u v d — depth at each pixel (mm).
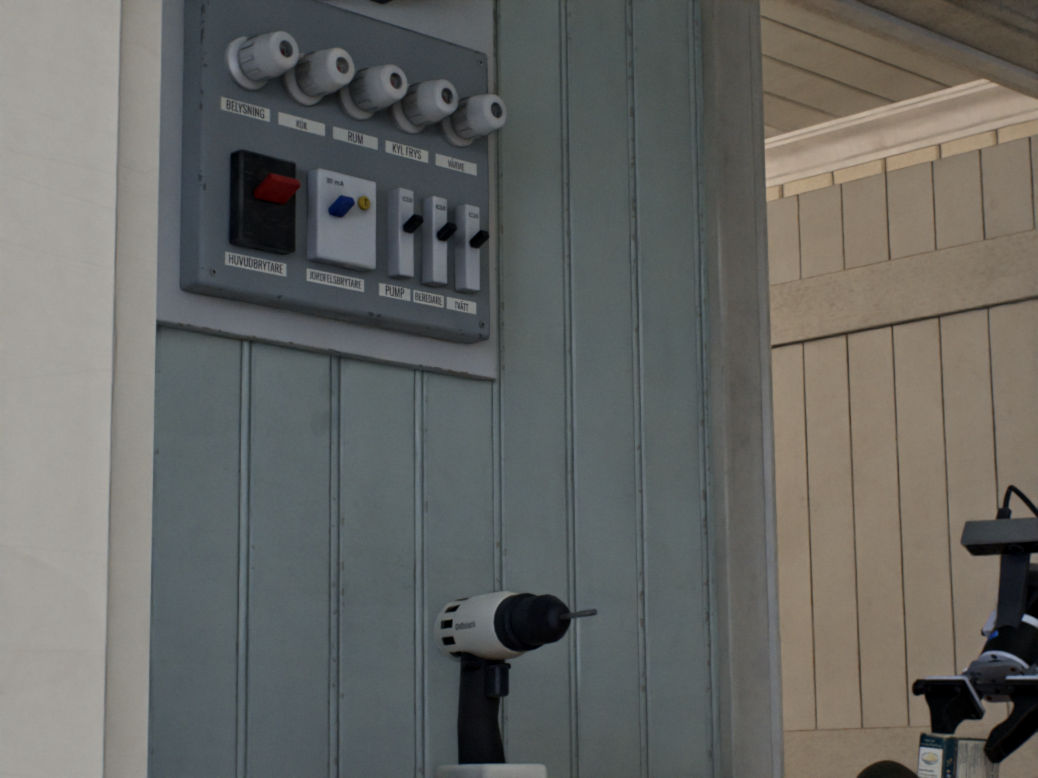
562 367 2332
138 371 397
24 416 370
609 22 2462
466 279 2152
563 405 2325
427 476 2172
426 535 2161
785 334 3857
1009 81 3300
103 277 385
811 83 3839
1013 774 3427
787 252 3897
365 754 2068
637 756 2332
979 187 3622
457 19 2266
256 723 1981
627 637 2346
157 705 1908
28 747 362
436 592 2160
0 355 368
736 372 2513
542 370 2309
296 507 2048
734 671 2435
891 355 3709
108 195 388
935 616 3584
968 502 3565
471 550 2201
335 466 2090
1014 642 1975
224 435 2000
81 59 388
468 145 2203
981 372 3577
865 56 3705
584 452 2338
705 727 2415
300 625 2033
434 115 2110
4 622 361
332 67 2008
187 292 1972
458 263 2162
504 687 1915
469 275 2154
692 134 2543
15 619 363
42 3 383
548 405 2309
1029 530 1988
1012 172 3580
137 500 393
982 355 3579
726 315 2510
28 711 362
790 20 3522
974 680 1985
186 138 1982
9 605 363
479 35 2286
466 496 2206
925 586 3605
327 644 2053
